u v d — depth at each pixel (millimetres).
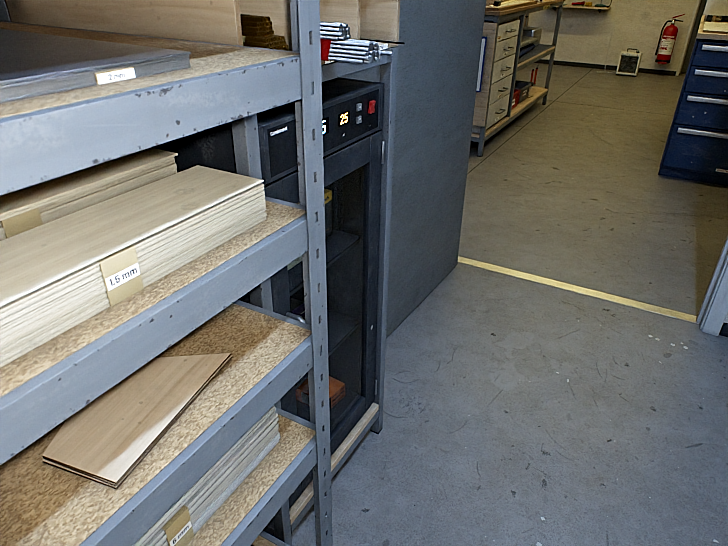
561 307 2039
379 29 1012
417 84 1538
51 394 403
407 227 1744
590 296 2110
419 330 1898
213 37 671
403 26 1385
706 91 3012
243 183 613
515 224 2679
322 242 692
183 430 597
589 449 1445
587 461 1410
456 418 1535
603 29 6509
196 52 575
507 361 1758
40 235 491
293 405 1034
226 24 654
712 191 3116
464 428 1503
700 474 1380
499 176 3276
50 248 470
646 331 1915
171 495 557
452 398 1605
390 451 1428
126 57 456
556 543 1209
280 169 811
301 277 1031
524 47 4175
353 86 994
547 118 4519
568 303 2064
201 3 658
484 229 2623
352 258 1231
